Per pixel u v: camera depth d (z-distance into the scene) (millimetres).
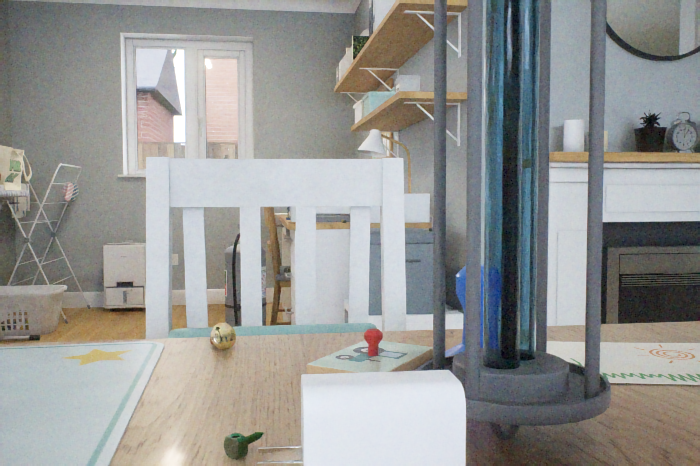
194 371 410
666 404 343
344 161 1043
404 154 3441
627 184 2280
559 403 268
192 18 4981
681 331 526
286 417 324
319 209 3023
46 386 371
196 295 1021
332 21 5133
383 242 1035
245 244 1034
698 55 2444
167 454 278
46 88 4860
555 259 2250
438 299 312
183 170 1013
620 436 298
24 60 4827
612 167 2226
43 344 485
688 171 2311
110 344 475
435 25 306
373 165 1044
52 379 385
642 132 2244
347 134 5200
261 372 407
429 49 2921
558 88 2373
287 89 5113
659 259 2339
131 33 4938
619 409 335
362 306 1047
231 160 1028
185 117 5194
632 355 446
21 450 277
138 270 4780
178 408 338
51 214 4915
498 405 254
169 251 1003
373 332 413
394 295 1029
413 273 2380
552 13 2354
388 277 1029
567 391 281
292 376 398
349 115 5194
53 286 4265
